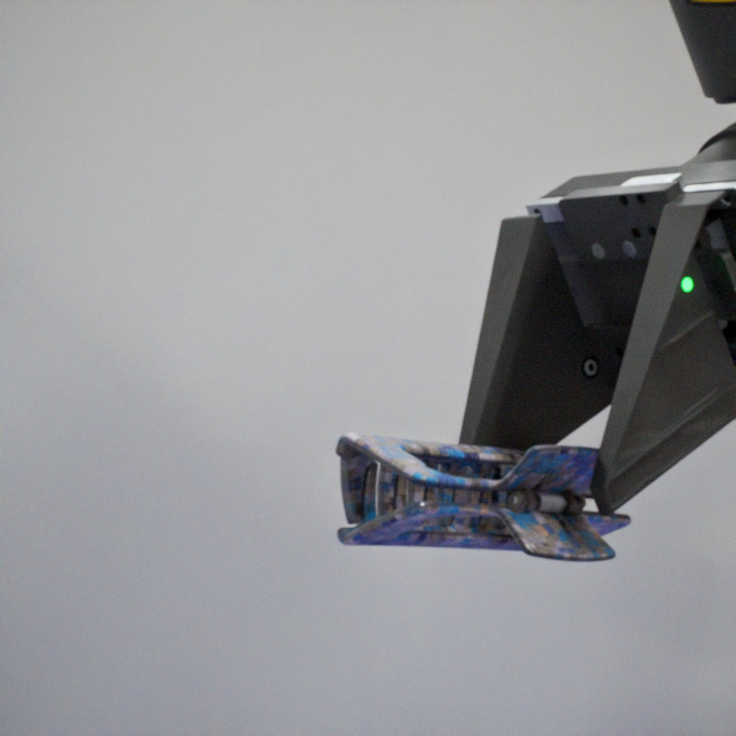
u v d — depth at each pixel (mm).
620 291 723
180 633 1153
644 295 670
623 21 1242
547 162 1228
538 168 1226
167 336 1131
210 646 1162
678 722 1314
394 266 1190
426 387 1207
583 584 1270
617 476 657
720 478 1309
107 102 1103
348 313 1179
